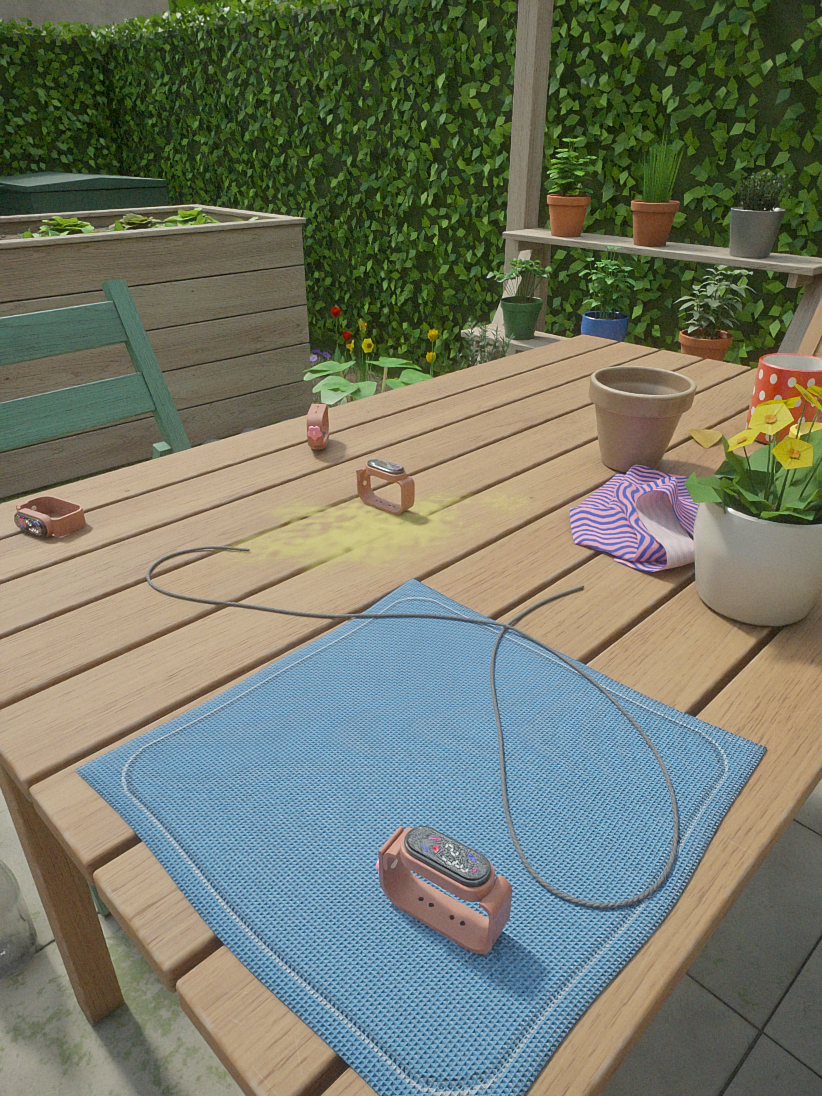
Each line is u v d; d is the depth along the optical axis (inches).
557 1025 12.91
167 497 31.56
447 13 114.65
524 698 20.37
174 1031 41.00
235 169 166.59
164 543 28.04
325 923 14.56
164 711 20.11
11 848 51.39
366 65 126.92
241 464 34.70
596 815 16.89
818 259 69.72
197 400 113.72
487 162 118.23
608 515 28.72
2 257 89.73
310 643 22.50
